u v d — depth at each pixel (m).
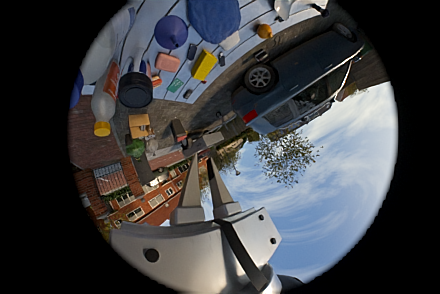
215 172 0.092
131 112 0.734
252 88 1.406
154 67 0.188
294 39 0.873
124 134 0.880
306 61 0.883
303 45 0.837
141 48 0.102
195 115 2.104
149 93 0.125
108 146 0.681
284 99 1.227
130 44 0.072
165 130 1.807
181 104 1.383
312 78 0.930
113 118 0.533
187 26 0.134
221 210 0.057
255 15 0.154
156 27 0.082
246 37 0.251
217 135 3.236
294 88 1.109
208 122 3.204
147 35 0.087
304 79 0.995
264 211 0.067
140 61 0.095
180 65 0.250
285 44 0.982
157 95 0.302
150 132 1.300
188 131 2.853
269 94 1.299
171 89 0.328
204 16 0.110
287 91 1.170
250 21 0.180
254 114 1.515
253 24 0.193
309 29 0.614
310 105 1.830
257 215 0.058
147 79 0.110
